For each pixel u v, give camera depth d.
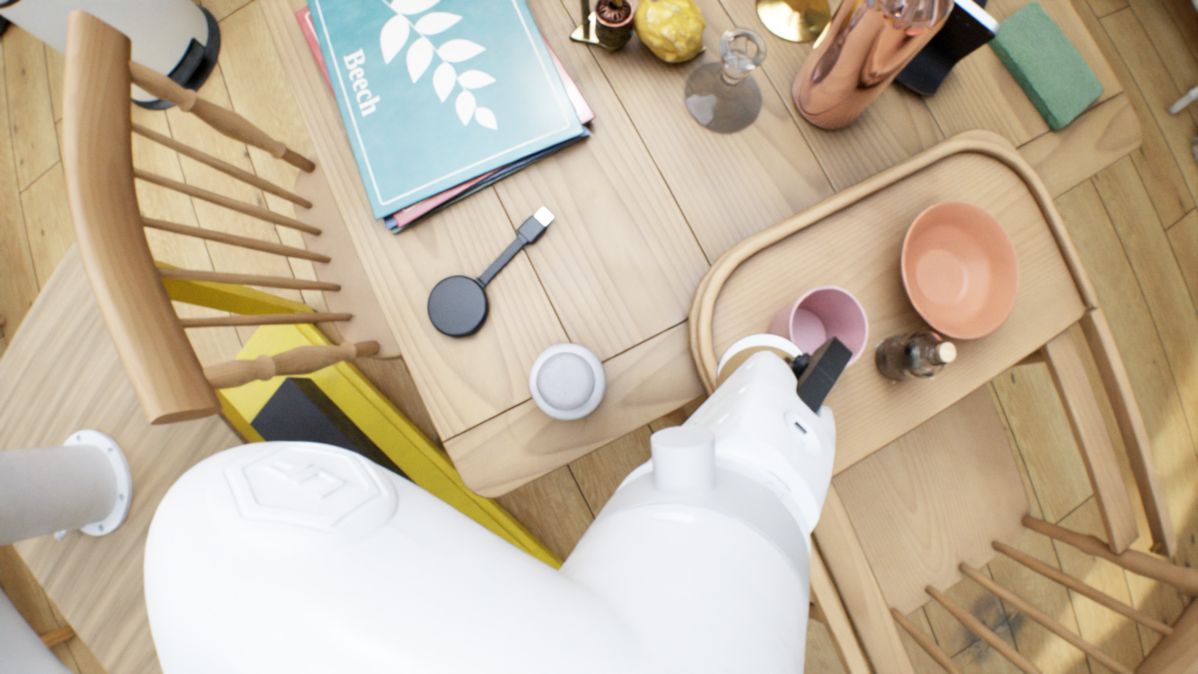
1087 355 1.297
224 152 1.406
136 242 0.525
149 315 0.496
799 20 0.594
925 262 0.548
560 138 0.581
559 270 0.595
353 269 0.911
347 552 0.113
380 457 1.147
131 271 0.501
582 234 0.597
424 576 0.114
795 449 0.210
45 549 0.625
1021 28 0.578
